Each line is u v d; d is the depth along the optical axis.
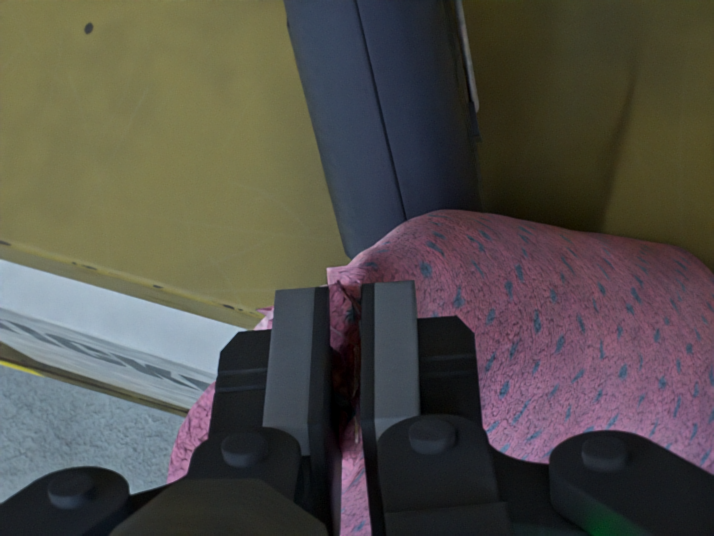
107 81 0.500
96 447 1.050
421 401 0.244
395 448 0.226
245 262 0.487
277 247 0.487
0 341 0.921
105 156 0.497
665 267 0.426
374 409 0.235
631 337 0.378
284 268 0.486
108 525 0.219
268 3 0.499
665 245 0.460
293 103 0.493
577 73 0.485
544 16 0.489
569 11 0.488
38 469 1.051
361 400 0.237
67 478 0.223
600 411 0.373
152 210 0.493
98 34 0.503
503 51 0.489
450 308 0.300
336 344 0.260
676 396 0.402
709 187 0.476
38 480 0.226
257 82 0.495
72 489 0.221
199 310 0.505
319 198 0.488
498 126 0.485
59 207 0.496
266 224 0.488
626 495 0.213
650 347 0.388
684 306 0.416
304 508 0.228
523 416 0.346
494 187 0.483
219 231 0.489
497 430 0.341
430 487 0.218
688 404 0.409
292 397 0.239
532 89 0.486
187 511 0.052
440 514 0.204
